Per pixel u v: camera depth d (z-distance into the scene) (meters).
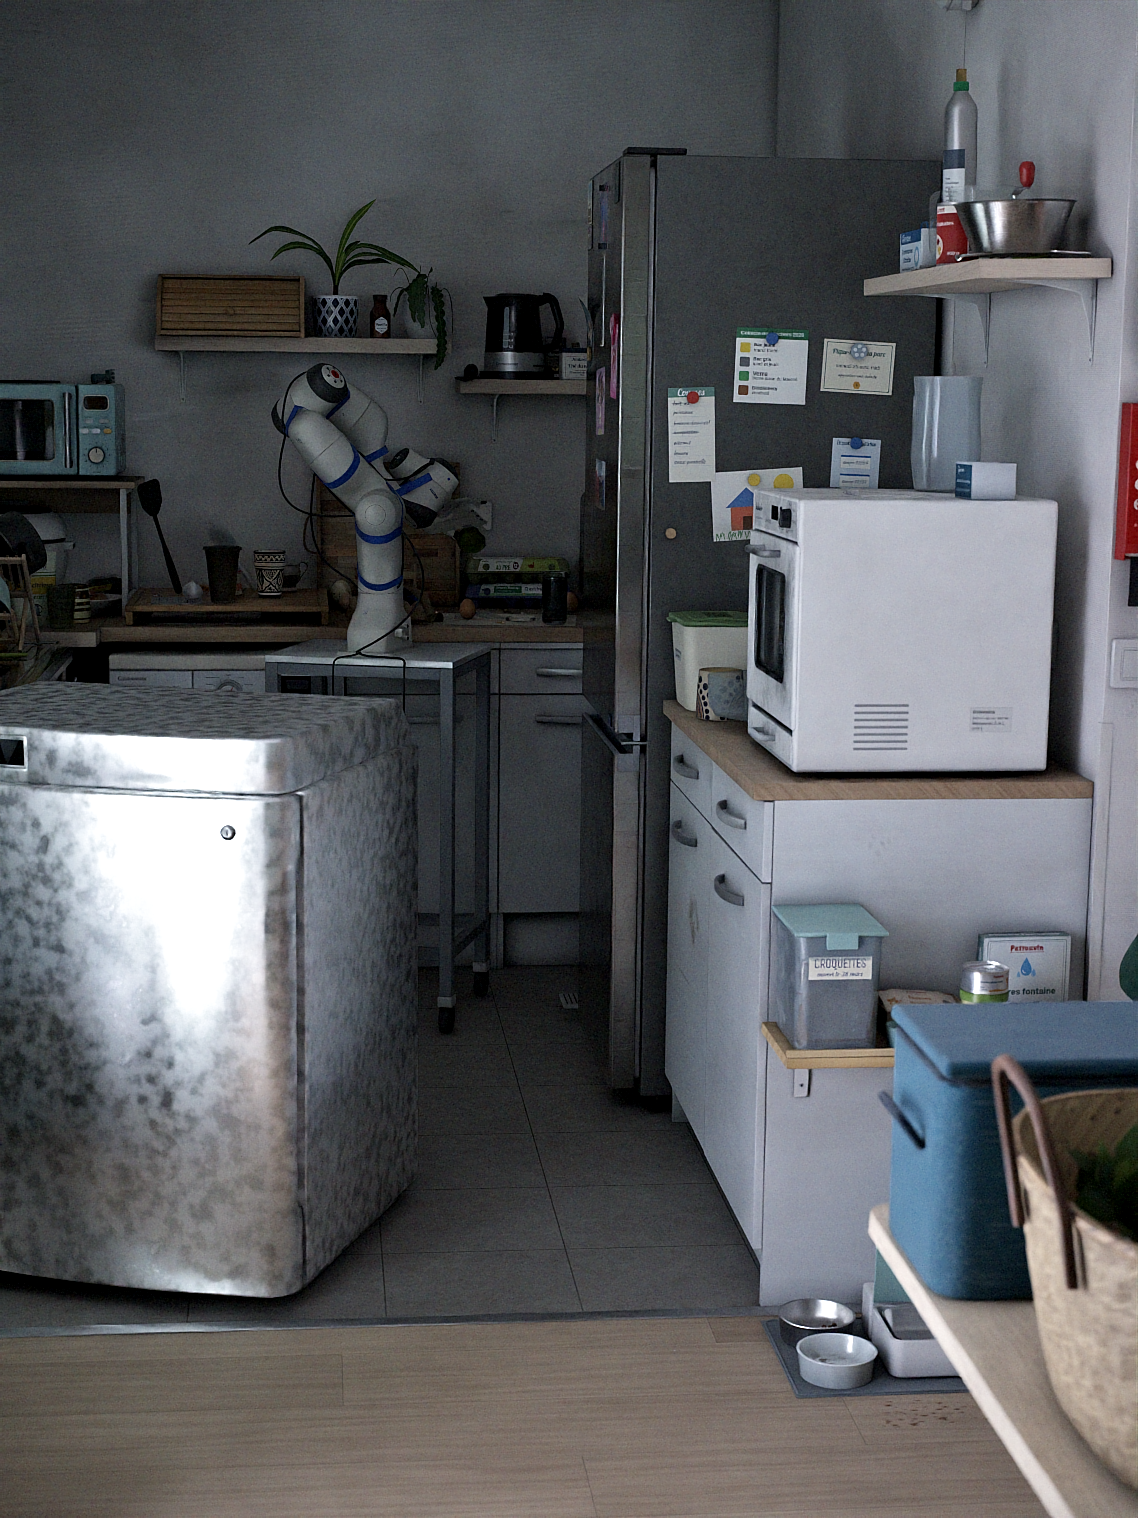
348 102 6.397
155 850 3.775
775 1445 3.441
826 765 3.846
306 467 6.546
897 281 4.261
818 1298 3.966
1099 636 3.840
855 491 3.970
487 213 6.483
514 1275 4.084
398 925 4.278
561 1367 3.705
